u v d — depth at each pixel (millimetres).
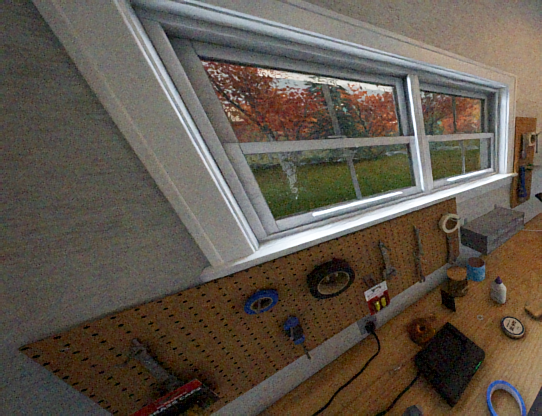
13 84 250
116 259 329
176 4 320
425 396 537
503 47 906
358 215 639
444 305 830
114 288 334
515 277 966
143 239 343
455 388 521
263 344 483
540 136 1408
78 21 262
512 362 603
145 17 323
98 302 326
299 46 459
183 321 382
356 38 485
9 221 266
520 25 959
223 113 438
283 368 549
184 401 379
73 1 257
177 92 358
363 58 557
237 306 433
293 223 541
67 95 274
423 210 753
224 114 439
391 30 552
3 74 245
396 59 585
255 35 409
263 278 454
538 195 1346
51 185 280
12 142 257
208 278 376
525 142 1188
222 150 412
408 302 839
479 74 815
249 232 444
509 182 1200
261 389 522
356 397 546
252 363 476
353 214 635
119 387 346
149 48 313
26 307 286
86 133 289
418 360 595
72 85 275
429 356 604
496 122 1073
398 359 635
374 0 507
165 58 344
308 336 555
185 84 363
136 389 360
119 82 290
